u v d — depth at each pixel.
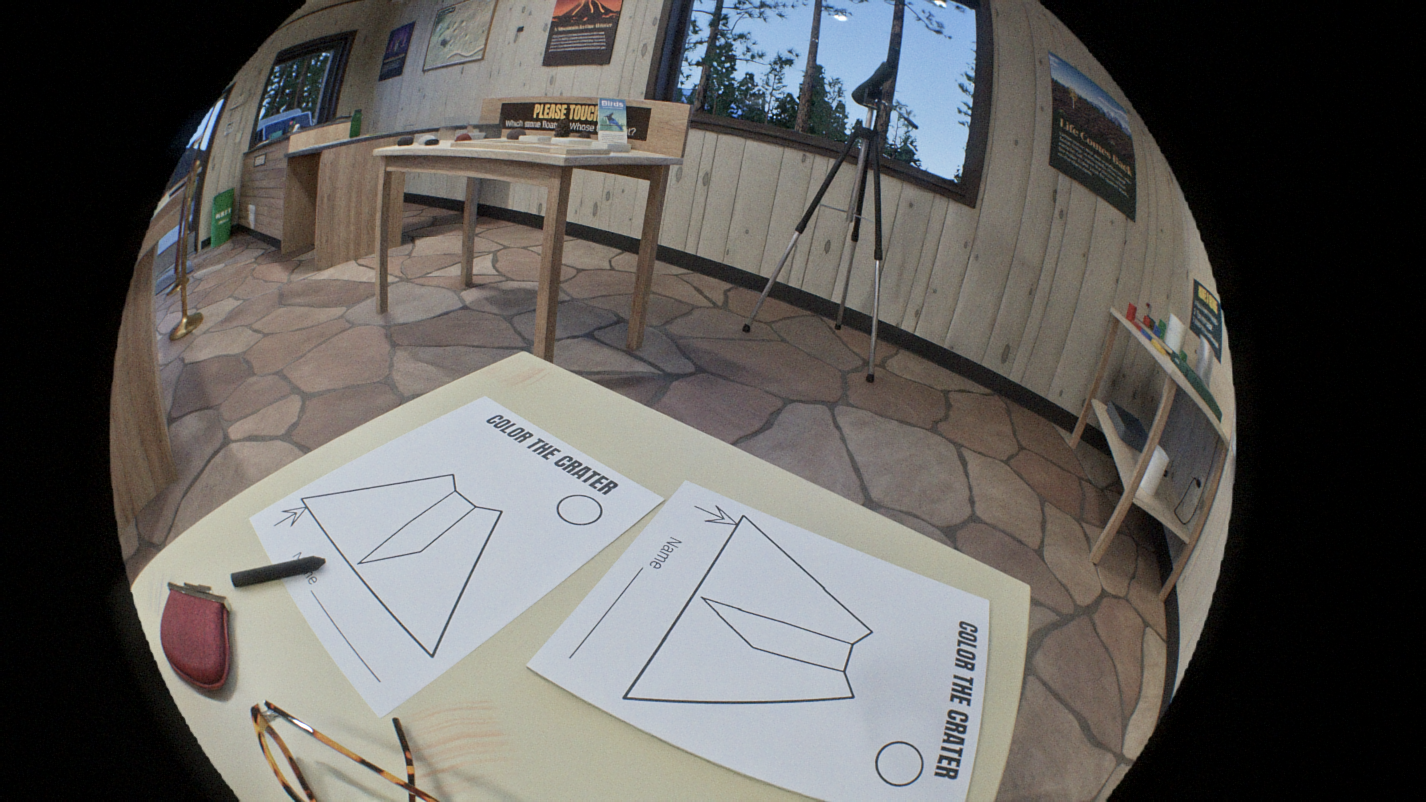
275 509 0.334
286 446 1.221
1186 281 1.342
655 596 0.346
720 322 2.438
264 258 2.693
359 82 3.954
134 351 0.636
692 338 2.233
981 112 1.850
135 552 0.629
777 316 2.655
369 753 0.208
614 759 0.247
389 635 0.280
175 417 1.161
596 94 2.909
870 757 0.254
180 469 0.988
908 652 0.326
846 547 0.414
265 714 0.167
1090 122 1.440
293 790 0.137
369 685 0.245
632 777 0.239
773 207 2.693
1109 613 1.117
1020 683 0.304
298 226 2.776
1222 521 0.695
